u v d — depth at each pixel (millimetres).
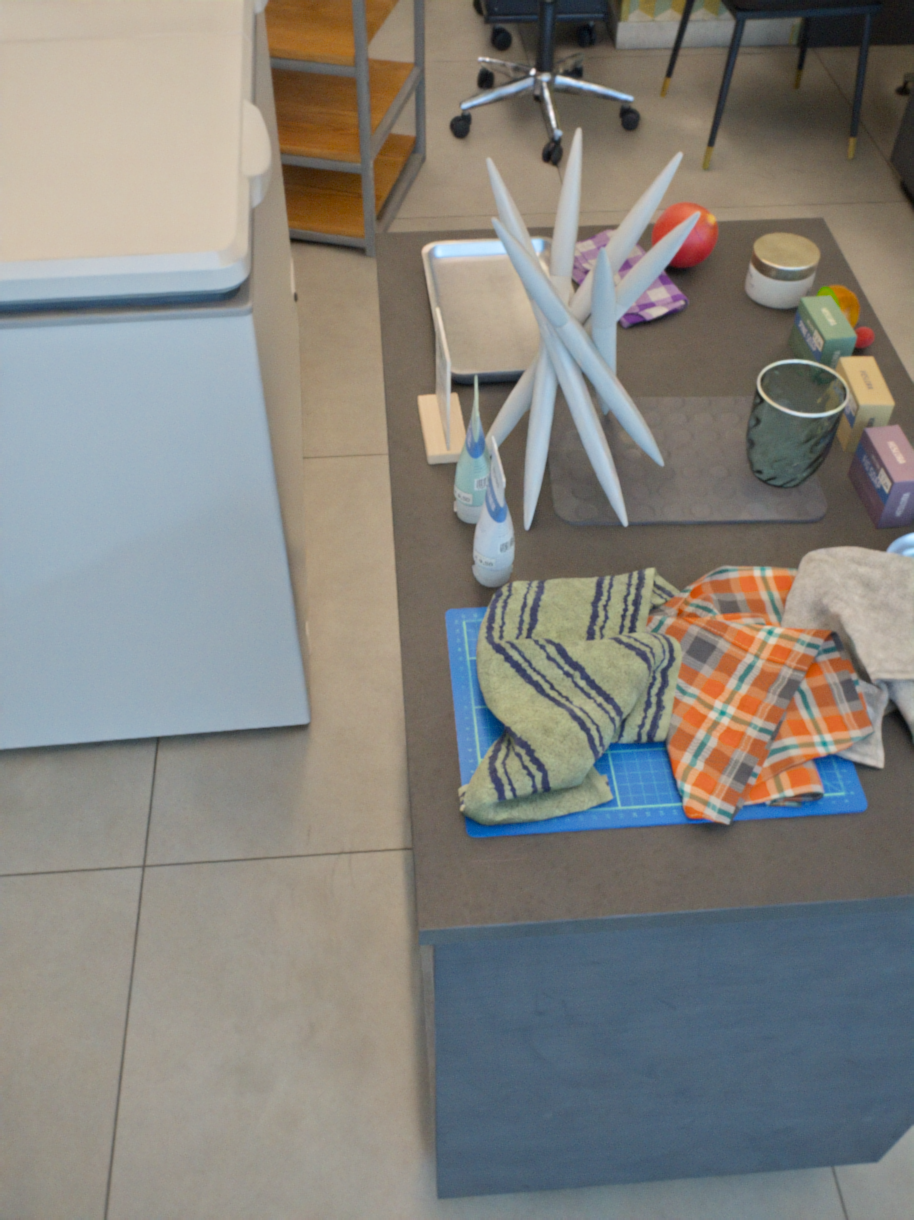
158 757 1840
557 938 846
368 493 2250
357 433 2368
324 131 2687
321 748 1854
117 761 1834
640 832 845
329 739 1866
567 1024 972
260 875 1704
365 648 1992
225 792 1798
